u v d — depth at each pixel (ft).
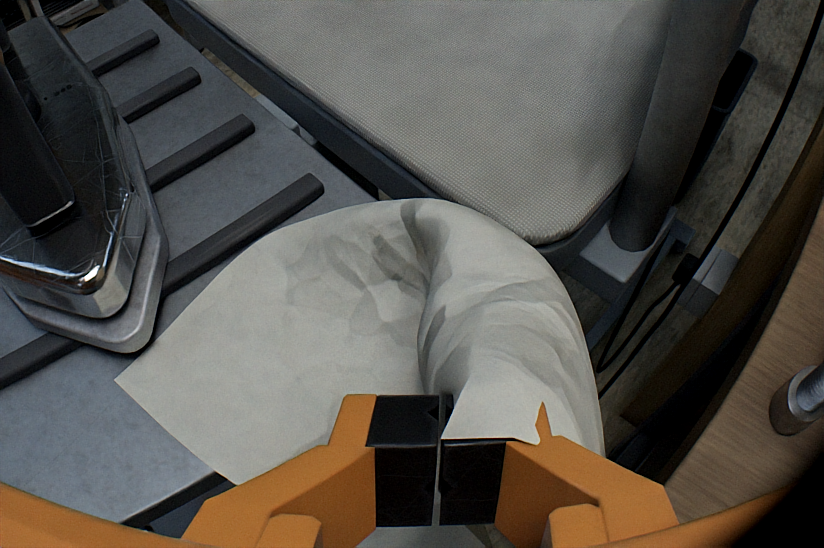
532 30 1.139
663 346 2.982
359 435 0.223
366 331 0.716
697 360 2.005
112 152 0.856
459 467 0.206
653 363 2.909
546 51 1.082
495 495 0.201
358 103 1.049
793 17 5.254
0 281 0.778
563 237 0.784
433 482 0.219
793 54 4.803
